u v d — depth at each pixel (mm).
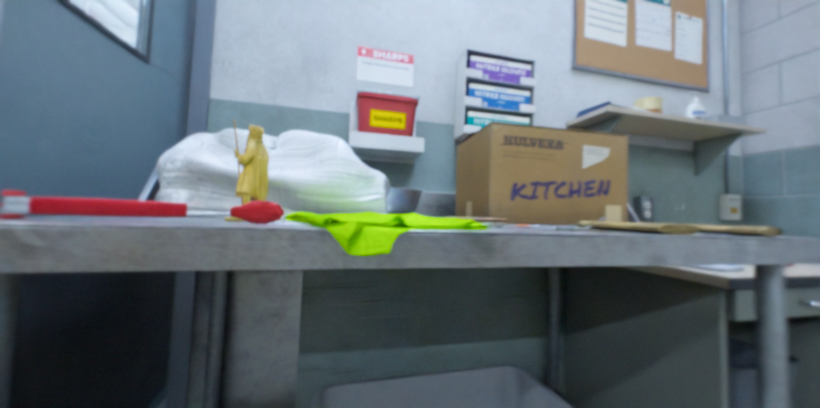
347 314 1089
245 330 1006
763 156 1520
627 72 1429
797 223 1395
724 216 1527
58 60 581
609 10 1417
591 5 1393
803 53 1404
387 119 1022
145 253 318
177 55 953
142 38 828
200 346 973
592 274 1162
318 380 1057
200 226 331
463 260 403
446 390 922
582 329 1197
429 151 1188
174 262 324
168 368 982
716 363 770
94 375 638
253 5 1055
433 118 1199
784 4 1472
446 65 1221
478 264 408
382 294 1122
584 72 1384
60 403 554
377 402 864
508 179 811
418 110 1185
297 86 1080
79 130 632
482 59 1153
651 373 927
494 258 414
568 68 1363
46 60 559
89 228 307
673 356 869
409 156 1114
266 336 1021
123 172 756
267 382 1016
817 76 1357
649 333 939
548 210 830
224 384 985
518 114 1204
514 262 421
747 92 1593
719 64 1595
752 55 1580
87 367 616
